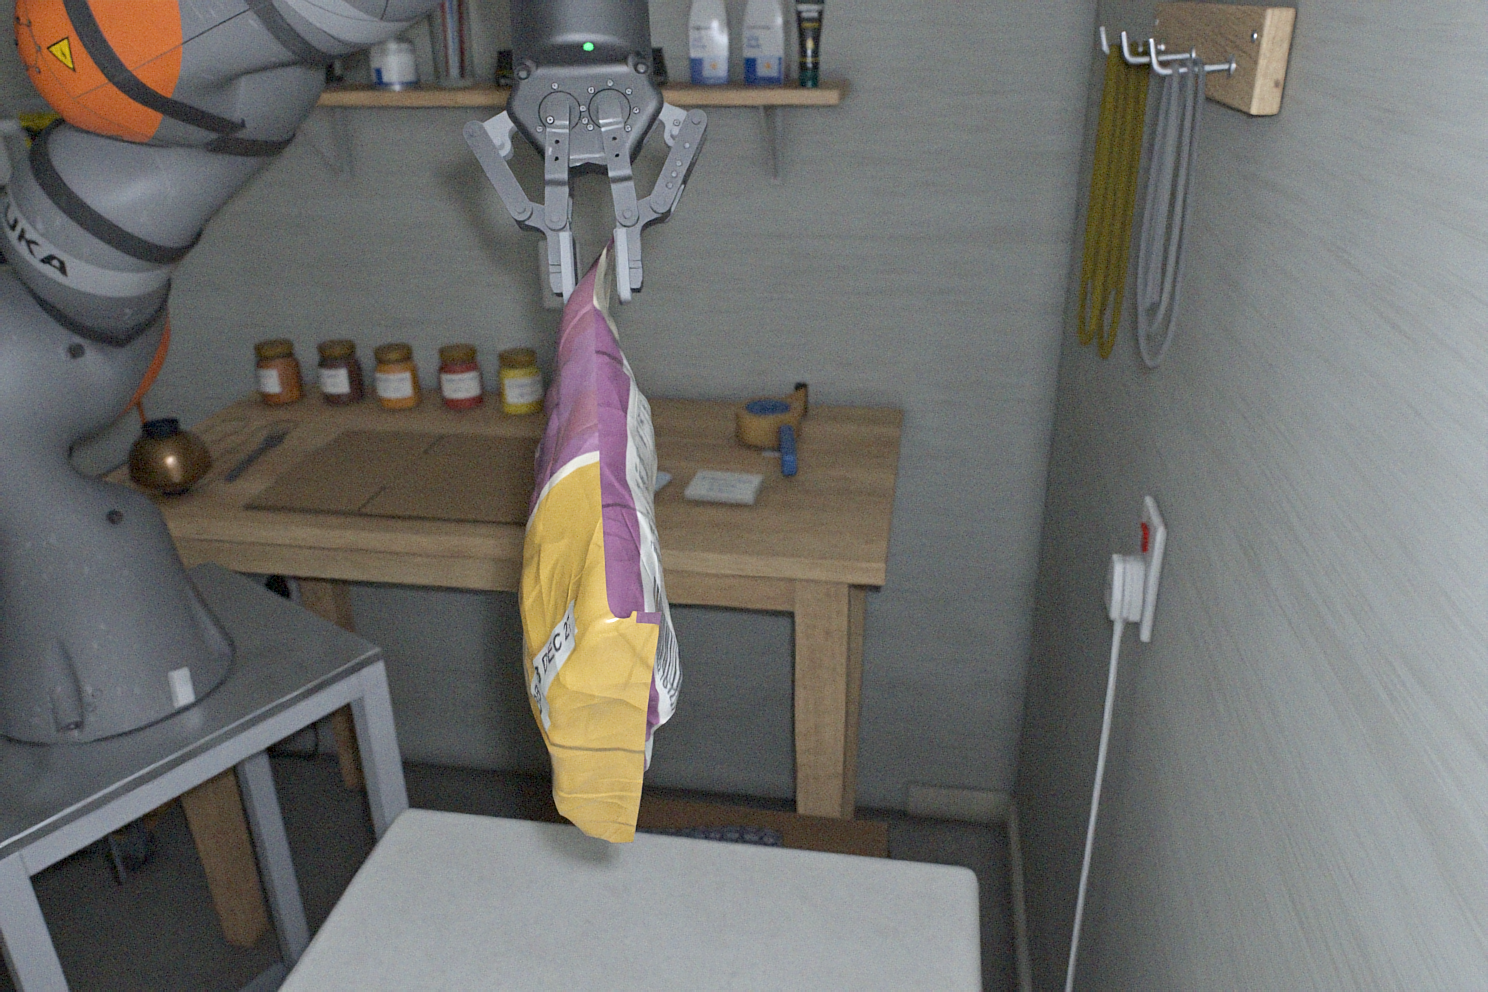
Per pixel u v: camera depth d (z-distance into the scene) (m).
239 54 0.729
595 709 0.461
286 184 1.973
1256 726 0.700
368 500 1.606
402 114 1.887
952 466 1.976
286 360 1.995
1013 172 1.759
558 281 0.593
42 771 1.076
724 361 1.968
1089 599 1.406
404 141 1.905
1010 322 1.855
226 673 1.222
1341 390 0.587
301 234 2.007
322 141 1.865
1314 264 0.639
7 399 0.996
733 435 1.836
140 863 2.167
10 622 1.099
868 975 0.849
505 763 2.430
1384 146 0.547
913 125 1.756
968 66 1.708
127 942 2.009
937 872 0.947
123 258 0.910
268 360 1.989
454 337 2.038
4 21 1.939
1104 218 1.061
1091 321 1.106
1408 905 0.477
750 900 0.921
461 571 1.604
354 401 2.011
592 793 0.508
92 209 0.875
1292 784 0.629
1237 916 0.718
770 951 0.872
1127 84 1.058
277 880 1.652
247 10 0.702
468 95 1.653
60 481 1.058
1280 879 0.640
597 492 0.479
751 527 1.519
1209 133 0.907
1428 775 0.465
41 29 0.728
